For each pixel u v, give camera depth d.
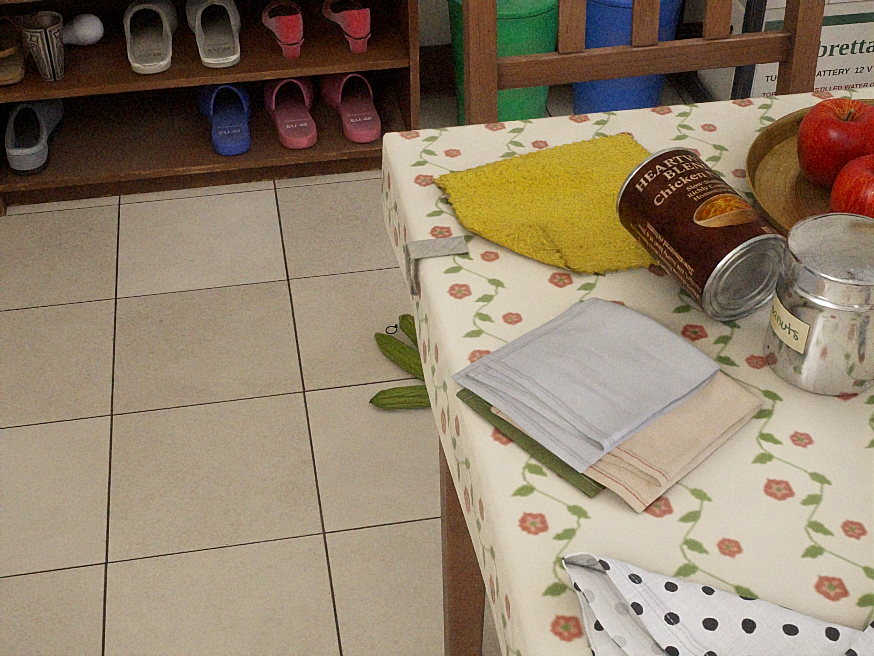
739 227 0.833
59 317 2.100
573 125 1.089
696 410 0.792
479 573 1.356
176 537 1.719
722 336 0.862
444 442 0.882
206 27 2.361
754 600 0.669
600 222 0.967
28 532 1.728
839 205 0.922
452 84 2.701
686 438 0.771
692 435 0.773
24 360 2.014
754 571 0.701
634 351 0.827
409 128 2.398
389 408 1.903
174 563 1.683
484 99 1.439
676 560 0.707
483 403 0.807
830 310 0.771
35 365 2.004
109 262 2.222
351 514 1.749
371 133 2.393
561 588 0.693
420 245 0.947
